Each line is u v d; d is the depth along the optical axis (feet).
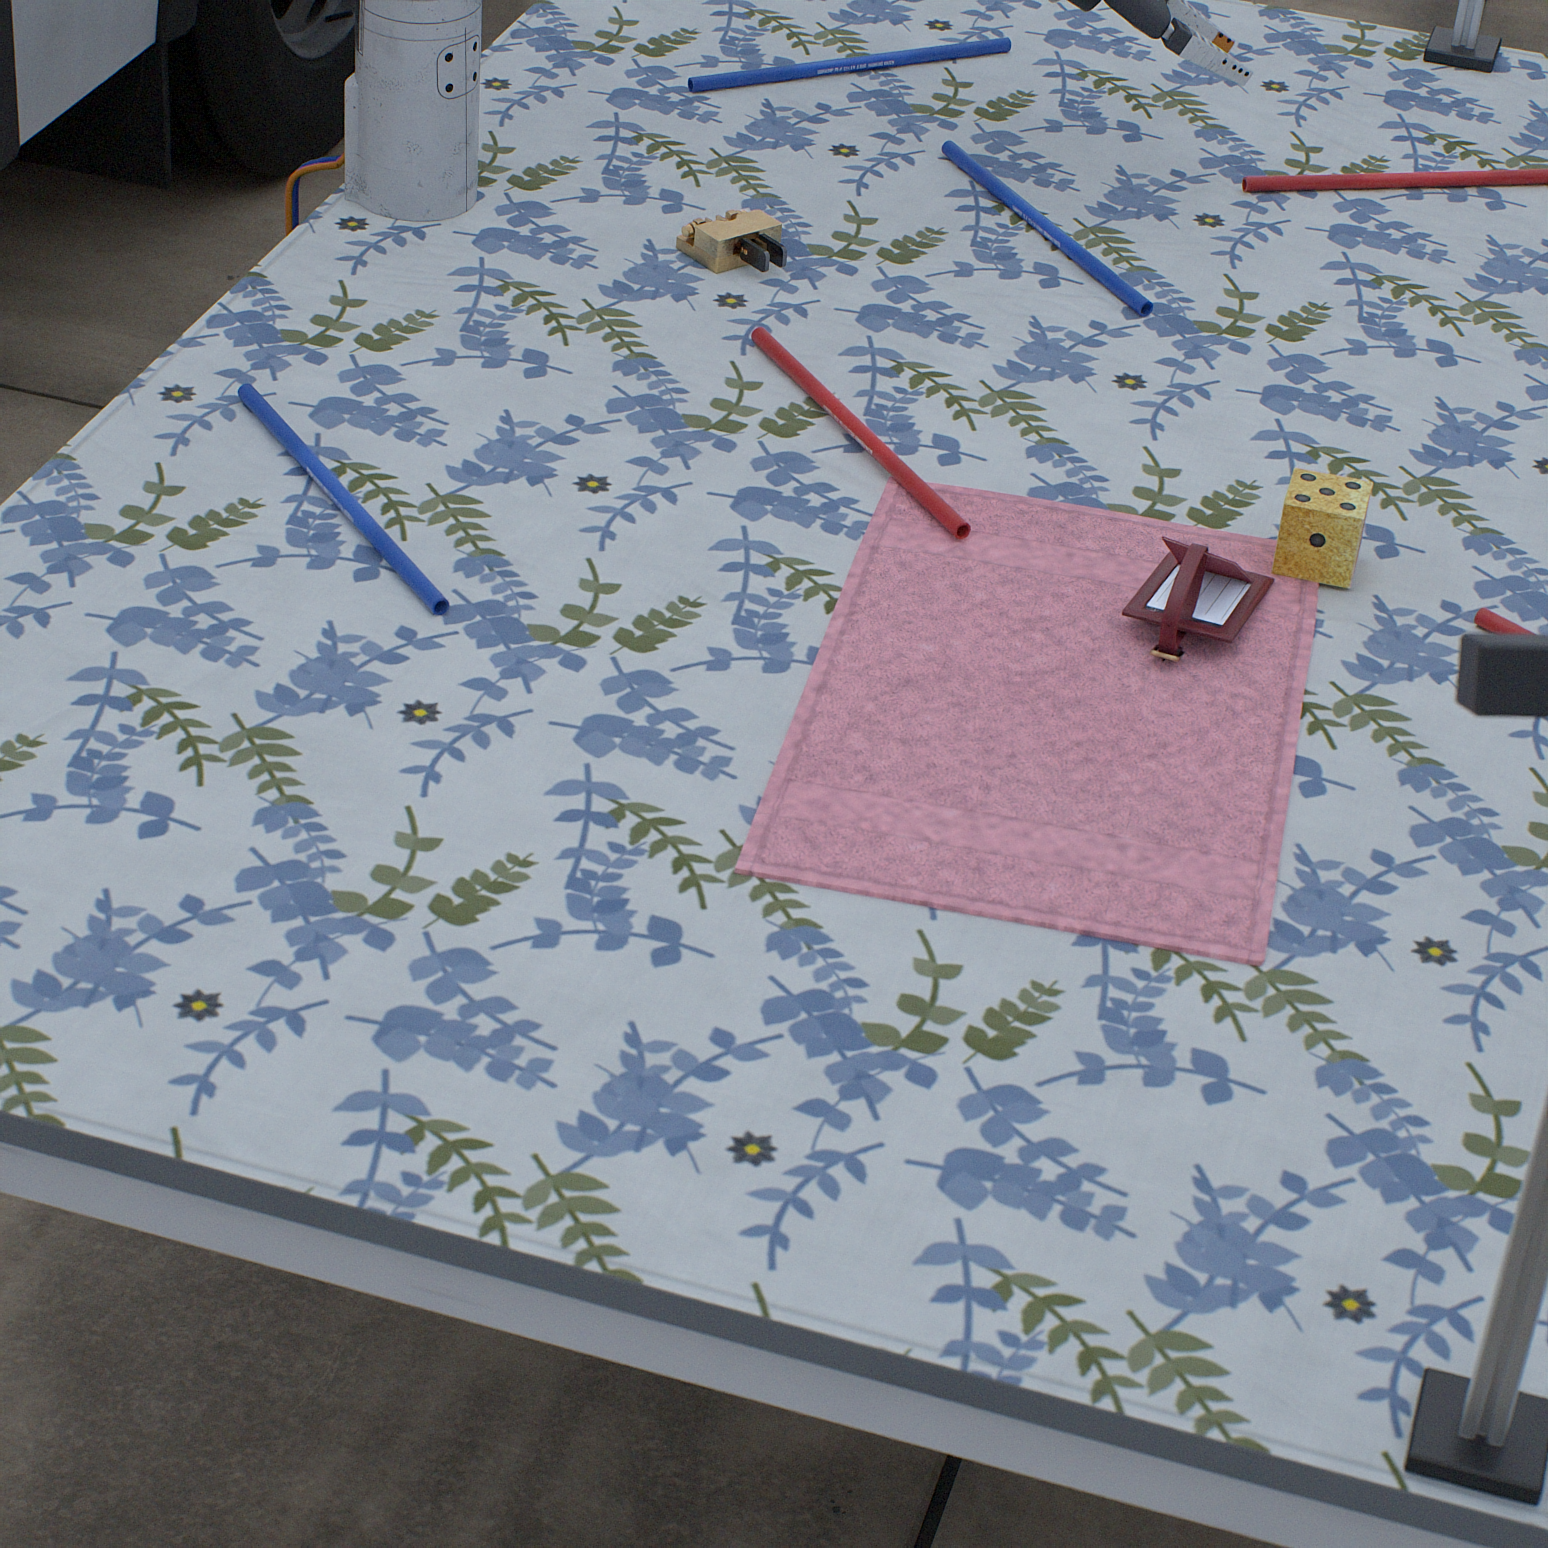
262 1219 5.235
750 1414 8.134
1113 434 7.388
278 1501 7.792
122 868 5.790
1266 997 5.710
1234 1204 5.256
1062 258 8.134
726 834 6.002
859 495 7.077
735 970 5.670
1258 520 7.108
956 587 6.762
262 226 13.509
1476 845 6.140
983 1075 5.480
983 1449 5.022
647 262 7.953
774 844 5.965
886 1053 5.511
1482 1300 5.110
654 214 8.181
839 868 5.918
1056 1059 5.529
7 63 10.822
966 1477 8.009
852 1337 4.946
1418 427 7.519
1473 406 7.625
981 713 6.374
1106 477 7.220
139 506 6.828
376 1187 5.148
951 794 6.137
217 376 7.321
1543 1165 4.512
